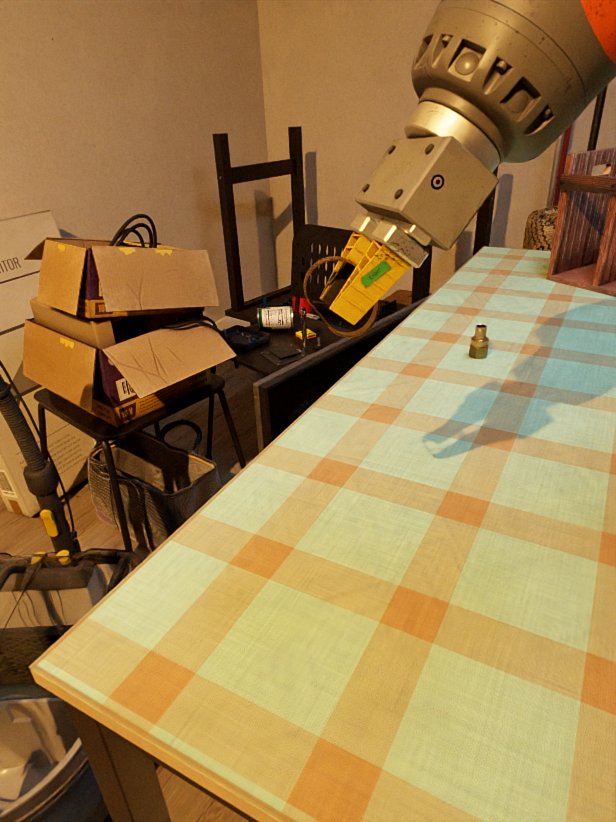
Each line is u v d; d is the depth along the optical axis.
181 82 2.246
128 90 2.029
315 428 0.722
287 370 1.191
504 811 0.329
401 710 0.386
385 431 0.709
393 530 0.546
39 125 1.759
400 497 0.591
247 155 2.715
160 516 1.465
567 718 0.376
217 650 0.434
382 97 2.475
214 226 2.605
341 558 0.516
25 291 1.663
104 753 0.464
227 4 2.386
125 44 1.978
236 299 2.410
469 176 0.307
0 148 1.667
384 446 0.678
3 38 1.612
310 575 0.499
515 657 0.418
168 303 1.246
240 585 0.492
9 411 1.001
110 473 1.317
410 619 0.452
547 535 0.531
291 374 1.169
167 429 1.685
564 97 0.298
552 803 0.332
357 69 2.474
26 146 1.736
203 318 1.374
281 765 0.357
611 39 0.286
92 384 1.223
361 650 0.429
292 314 1.770
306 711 0.388
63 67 1.791
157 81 2.137
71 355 1.268
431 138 0.316
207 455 1.960
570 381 0.809
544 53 0.282
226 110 2.516
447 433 0.698
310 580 0.494
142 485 1.479
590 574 0.486
